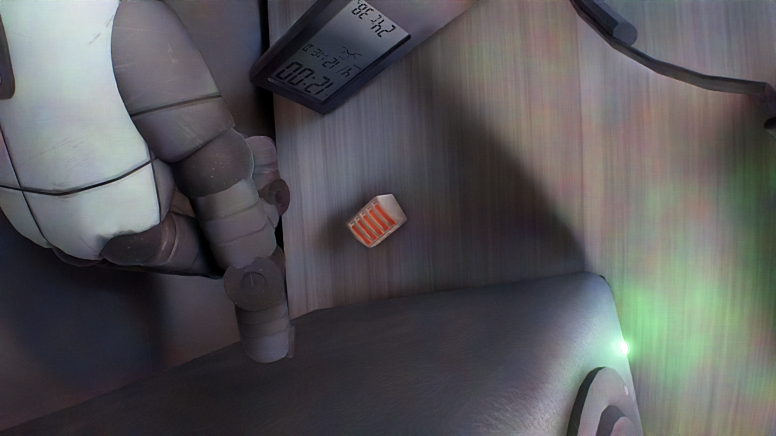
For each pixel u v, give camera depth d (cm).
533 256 23.4
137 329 26.9
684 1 18.0
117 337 25.8
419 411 9.6
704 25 17.6
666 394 19.9
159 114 9.7
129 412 14.9
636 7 19.2
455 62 24.9
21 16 8.0
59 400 22.7
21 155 9.3
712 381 18.7
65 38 8.4
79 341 23.9
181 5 29.3
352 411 10.6
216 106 10.8
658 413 20.2
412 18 23.6
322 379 13.9
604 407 13.2
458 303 20.3
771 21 16.0
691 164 18.6
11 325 20.9
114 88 9.2
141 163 10.0
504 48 23.2
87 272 24.4
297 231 34.1
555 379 11.1
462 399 9.7
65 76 8.6
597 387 12.7
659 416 20.2
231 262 11.6
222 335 32.3
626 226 20.5
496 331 14.3
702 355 18.9
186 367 21.2
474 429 8.4
